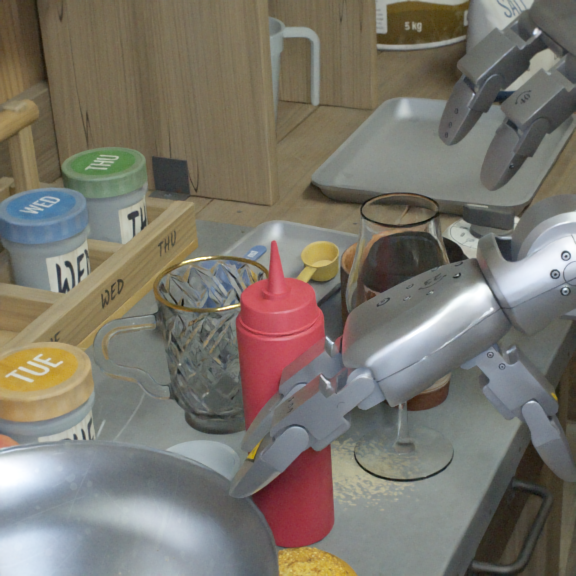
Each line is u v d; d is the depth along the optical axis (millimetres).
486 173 867
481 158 1429
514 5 1536
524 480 1148
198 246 1276
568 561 1858
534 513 1315
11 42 1367
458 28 1762
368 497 918
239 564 748
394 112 1539
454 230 1184
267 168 1330
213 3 1271
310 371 751
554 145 1450
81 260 1136
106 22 1328
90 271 1158
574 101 839
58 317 1070
